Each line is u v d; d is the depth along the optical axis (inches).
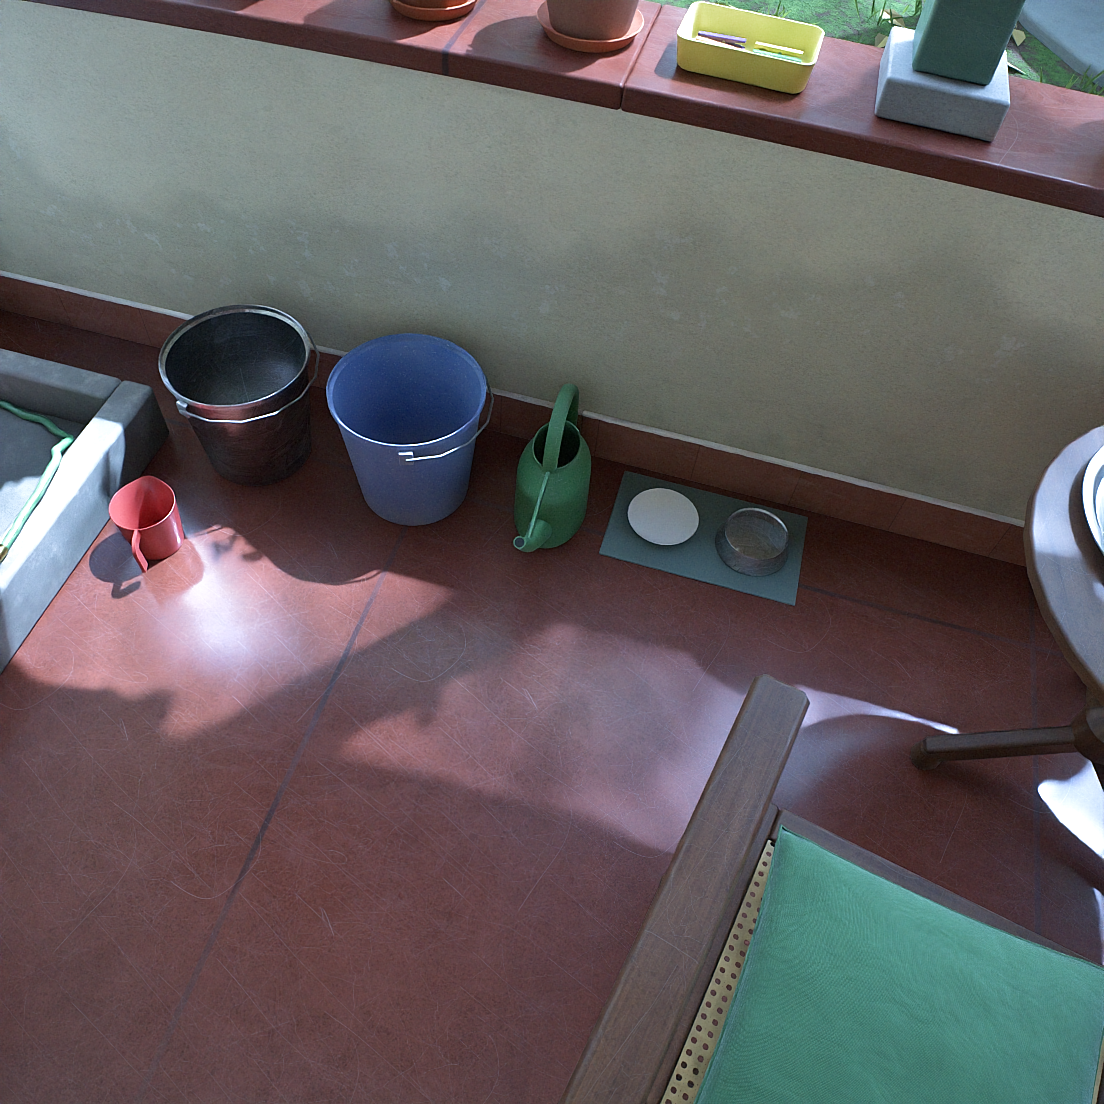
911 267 55.00
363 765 59.14
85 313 79.08
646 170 54.95
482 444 75.61
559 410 63.18
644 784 59.48
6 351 71.25
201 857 55.12
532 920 54.17
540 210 59.19
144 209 68.39
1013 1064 33.79
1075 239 50.71
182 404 63.19
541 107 53.62
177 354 67.27
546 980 52.27
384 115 56.83
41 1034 48.96
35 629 63.39
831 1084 33.05
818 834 41.97
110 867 54.42
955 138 49.63
